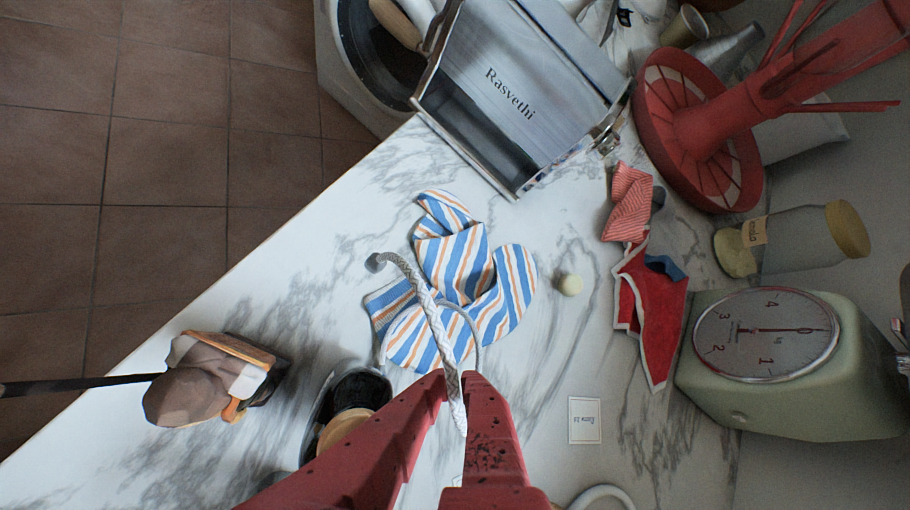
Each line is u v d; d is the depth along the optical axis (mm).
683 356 419
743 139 659
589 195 440
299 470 69
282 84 1192
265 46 1203
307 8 1322
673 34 629
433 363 287
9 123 849
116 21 1017
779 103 466
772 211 667
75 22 970
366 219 298
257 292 246
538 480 302
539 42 252
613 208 454
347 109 1253
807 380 303
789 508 365
